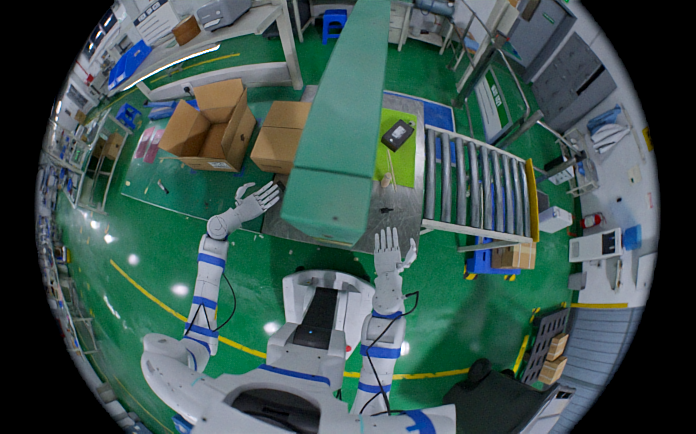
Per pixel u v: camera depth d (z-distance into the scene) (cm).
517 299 143.2
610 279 69.4
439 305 144.8
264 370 26.6
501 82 207.1
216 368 125.9
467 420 73.3
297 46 207.7
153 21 26.0
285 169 75.7
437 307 144.5
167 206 77.9
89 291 117.9
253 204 68.3
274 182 80.7
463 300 145.3
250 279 147.6
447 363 132.1
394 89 189.2
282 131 70.7
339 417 16.4
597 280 95.3
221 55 211.6
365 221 23.2
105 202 158.5
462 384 120.0
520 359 125.7
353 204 23.4
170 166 82.8
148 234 151.9
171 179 81.1
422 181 81.6
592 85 66.3
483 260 139.4
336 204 23.4
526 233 78.4
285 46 63.5
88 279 123.6
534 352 114.4
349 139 25.2
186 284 143.5
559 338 104.8
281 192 79.9
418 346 137.1
